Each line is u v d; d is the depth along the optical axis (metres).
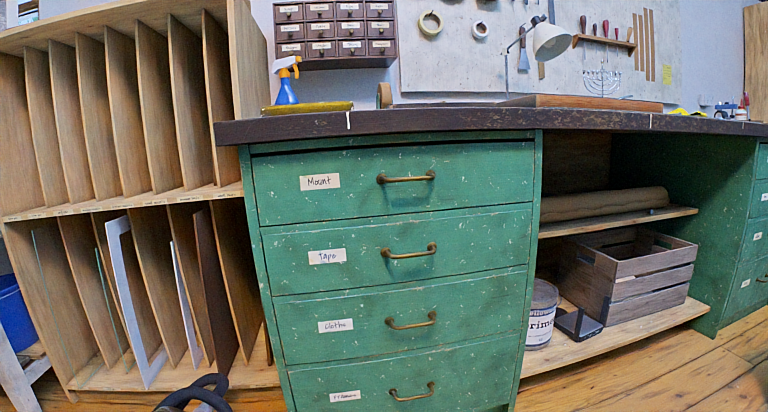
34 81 0.743
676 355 0.945
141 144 0.948
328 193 0.599
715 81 1.575
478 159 0.629
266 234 0.601
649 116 0.638
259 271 0.615
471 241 0.668
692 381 0.808
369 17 1.074
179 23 0.823
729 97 1.625
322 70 1.249
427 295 0.681
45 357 0.868
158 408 0.648
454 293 0.690
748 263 0.905
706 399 0.722
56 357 0.840
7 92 0.715
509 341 0.750
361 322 0.672
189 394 0.734
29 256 0.797
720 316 0.941
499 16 1.264
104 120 0.874
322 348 0.673
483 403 0.790
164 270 1.041
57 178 0.857
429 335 0.706
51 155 0.831
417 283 0.673
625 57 1.398
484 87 1.328
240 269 1.118
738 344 0.902
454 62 1.285
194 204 1.069
